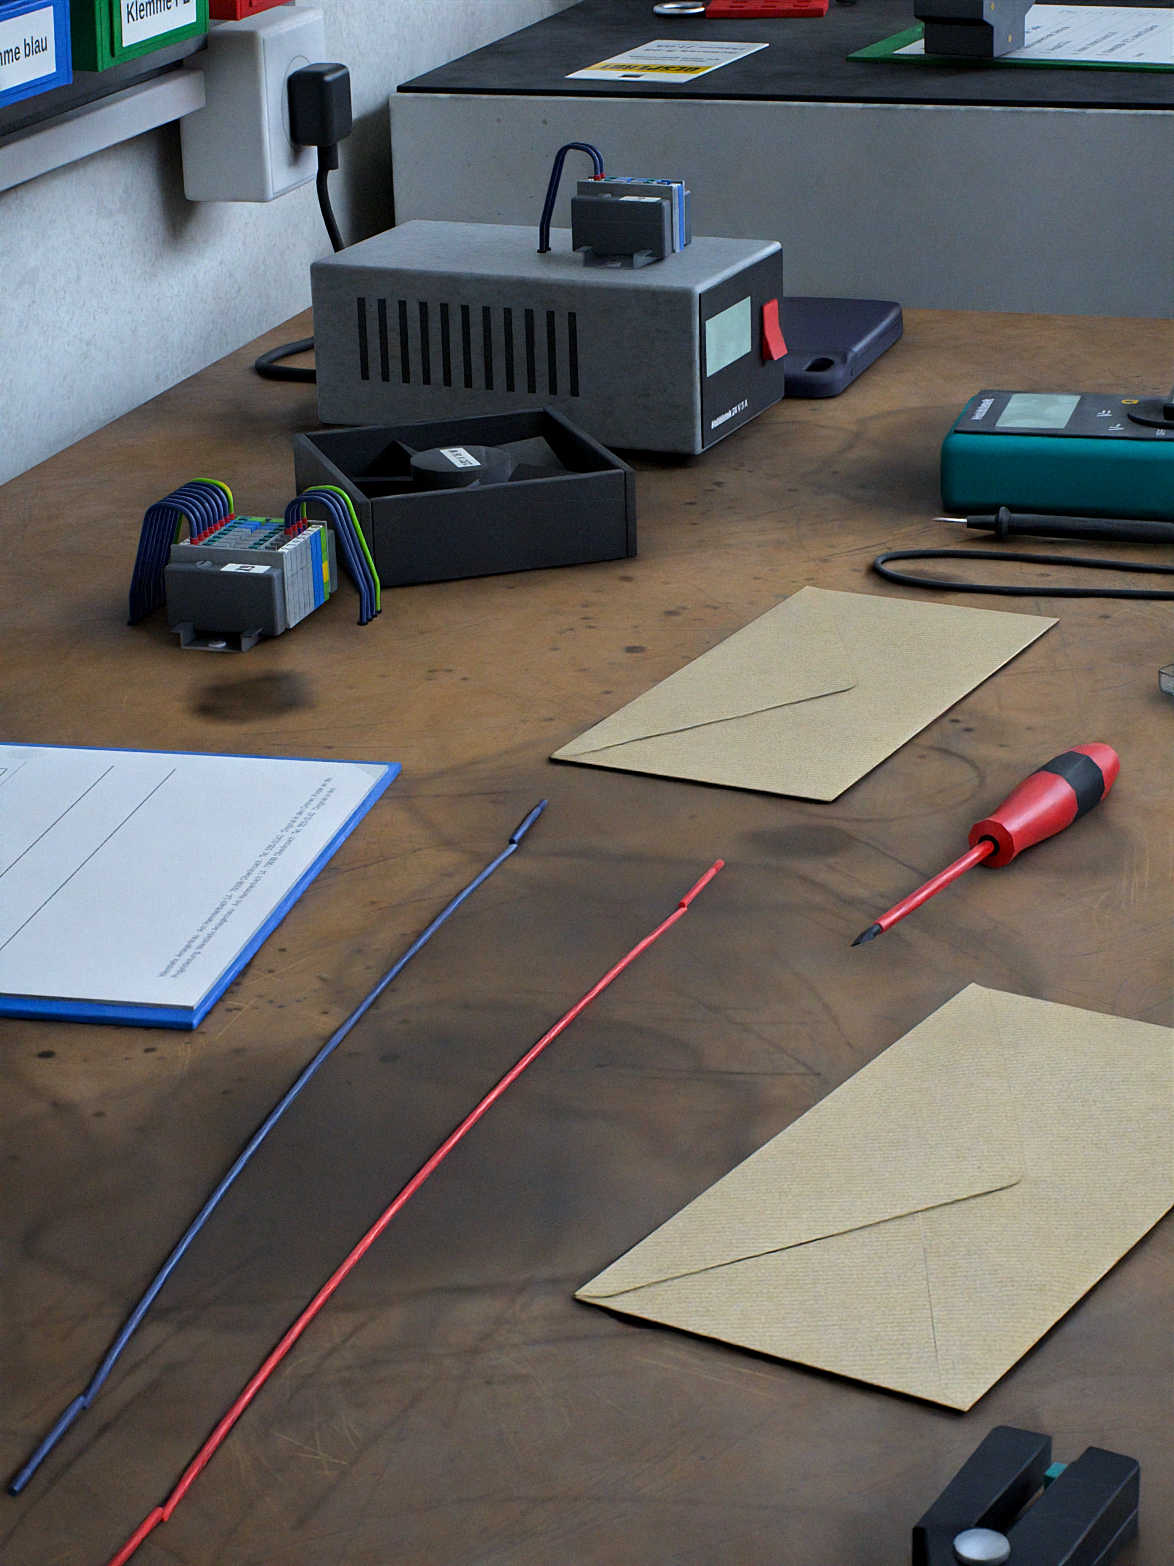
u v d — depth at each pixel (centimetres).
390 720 128.9
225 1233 91.3
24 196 169.3
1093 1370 83.3
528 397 162.8
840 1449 80.3
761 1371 83.8
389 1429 81.8
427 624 139.7
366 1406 82.8
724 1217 90.4
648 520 152.8
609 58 211.4
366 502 142.6
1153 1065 98.1
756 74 204.0
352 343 165.7
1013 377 174.9
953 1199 90.9
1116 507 149.9
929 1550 73.1
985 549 147.1
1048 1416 81.4
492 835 117.6
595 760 123.6
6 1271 89.7
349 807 119.2
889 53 208.0
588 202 162.3
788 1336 84.8
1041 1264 87.4
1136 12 219.5
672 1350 84.8
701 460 161.8
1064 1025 101.1
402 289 163.6
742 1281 87.3
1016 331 184.2
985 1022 101.1
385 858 115.9
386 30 212.5
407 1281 88.5
